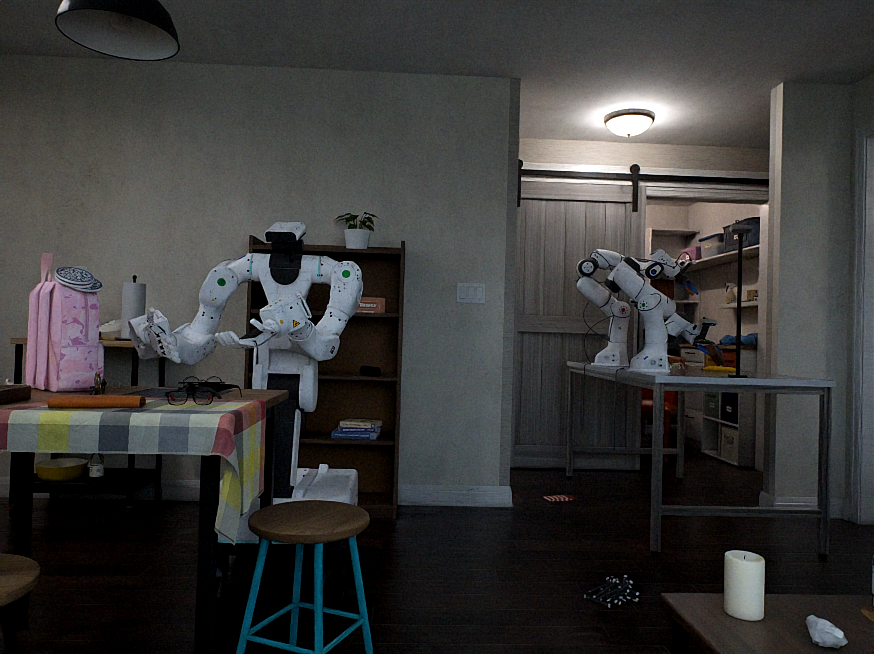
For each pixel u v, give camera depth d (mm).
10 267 3517
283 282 2271
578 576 2568
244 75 3590
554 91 3836
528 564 2687
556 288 4689
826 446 2888
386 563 2650
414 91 3631
